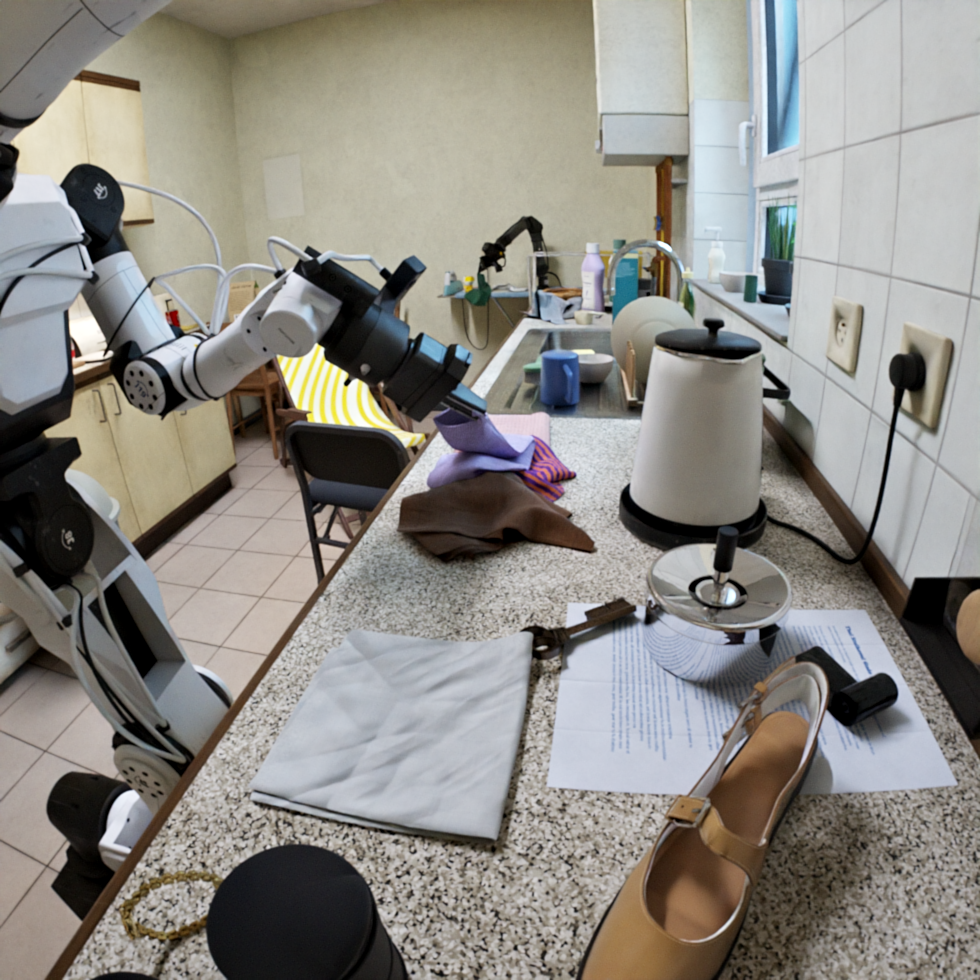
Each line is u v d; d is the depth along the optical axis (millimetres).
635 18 1514
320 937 179
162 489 2387
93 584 1560
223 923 183
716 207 1638
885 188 492
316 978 167
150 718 650
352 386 2983
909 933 219
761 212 1566
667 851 289
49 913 900
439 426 743
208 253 3388
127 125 2185
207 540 2492
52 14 196
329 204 3599
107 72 2287
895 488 506
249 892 195
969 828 265
